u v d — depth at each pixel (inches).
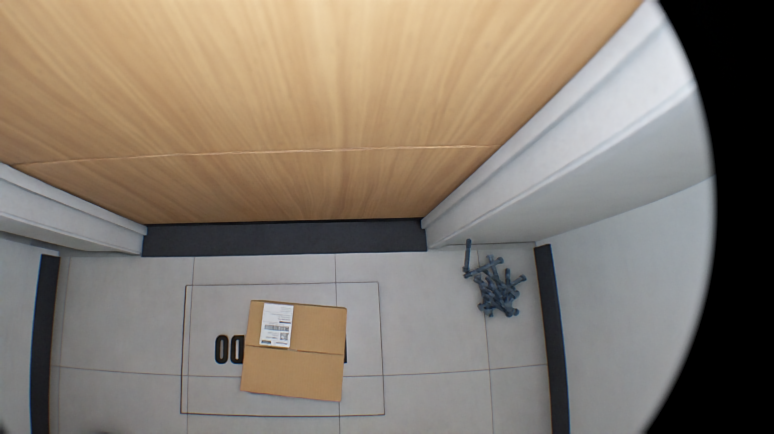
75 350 39.53
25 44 11.58
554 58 13.44
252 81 15.07
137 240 41.71
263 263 41.92
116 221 36.66
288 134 20.02
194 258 42.30
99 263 42.41
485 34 12.31
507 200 22.28
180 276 41.75
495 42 12.71
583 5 10.54
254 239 42.62
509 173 21.86
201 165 24.28
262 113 17.71
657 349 22.70
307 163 24.33
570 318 34.58
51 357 39.29
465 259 39.44
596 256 30.83
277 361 32.49
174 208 35.27
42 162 22.72
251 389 31.85
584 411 31.03
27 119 16.90
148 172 25.29
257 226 43.05
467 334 39.08
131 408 37.67
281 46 12.97
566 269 35.51
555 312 36.66
